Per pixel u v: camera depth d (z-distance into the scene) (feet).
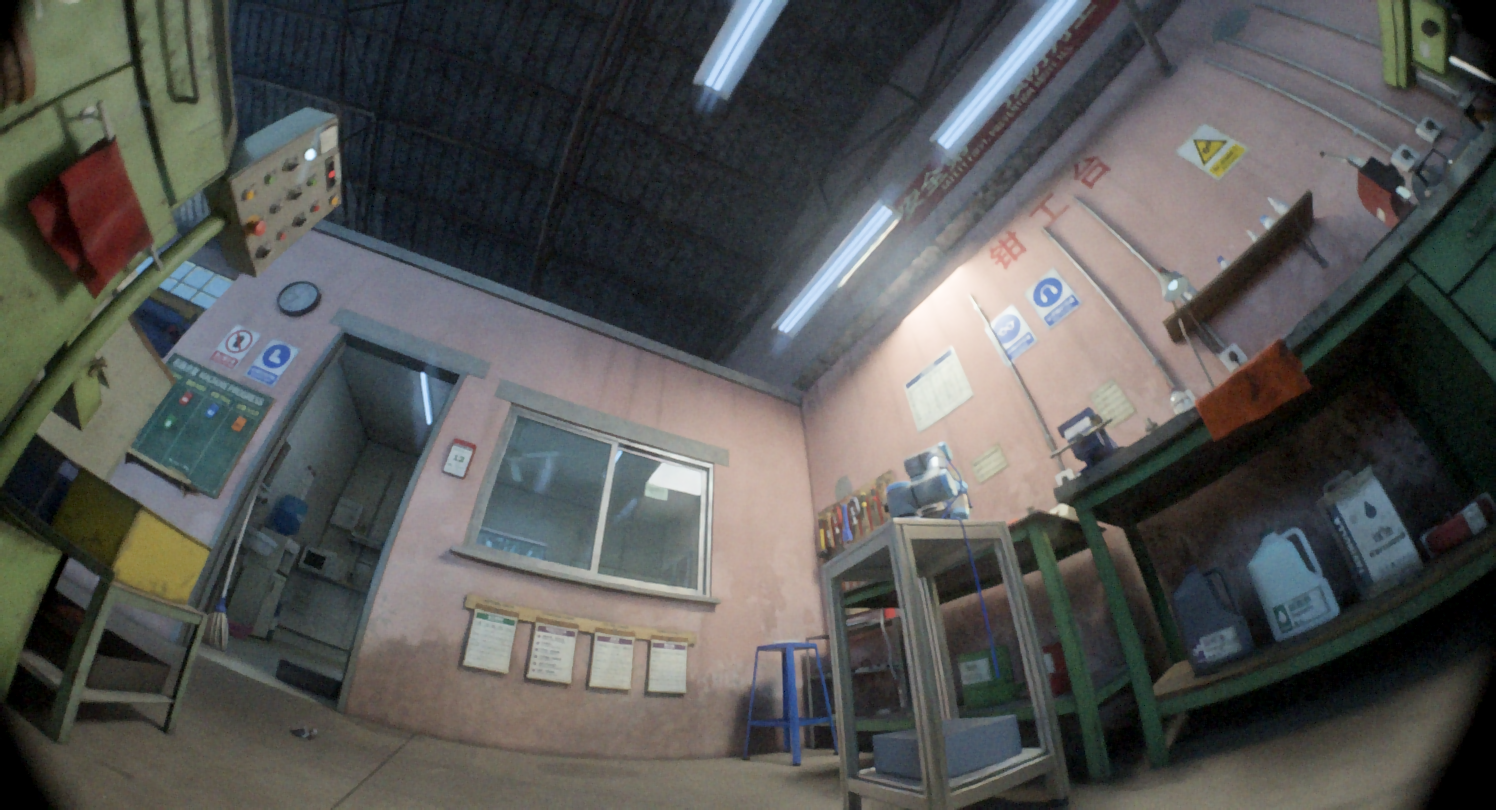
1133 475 2.916
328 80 11.095
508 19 11.699
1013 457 6.244
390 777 2.167
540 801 2.687
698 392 11.182
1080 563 4.606
